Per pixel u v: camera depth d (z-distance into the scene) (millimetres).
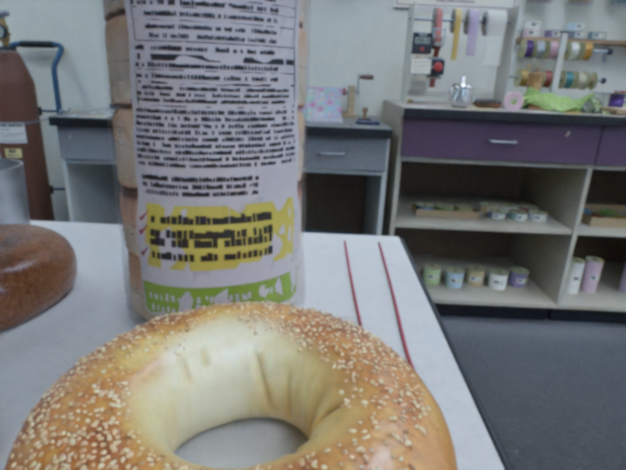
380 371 153
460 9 1775
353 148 1721
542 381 1593
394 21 2091
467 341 1825
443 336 258
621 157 1695
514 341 1835
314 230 2344
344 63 2158
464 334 1875
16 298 242
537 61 2123
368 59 2148
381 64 2153
